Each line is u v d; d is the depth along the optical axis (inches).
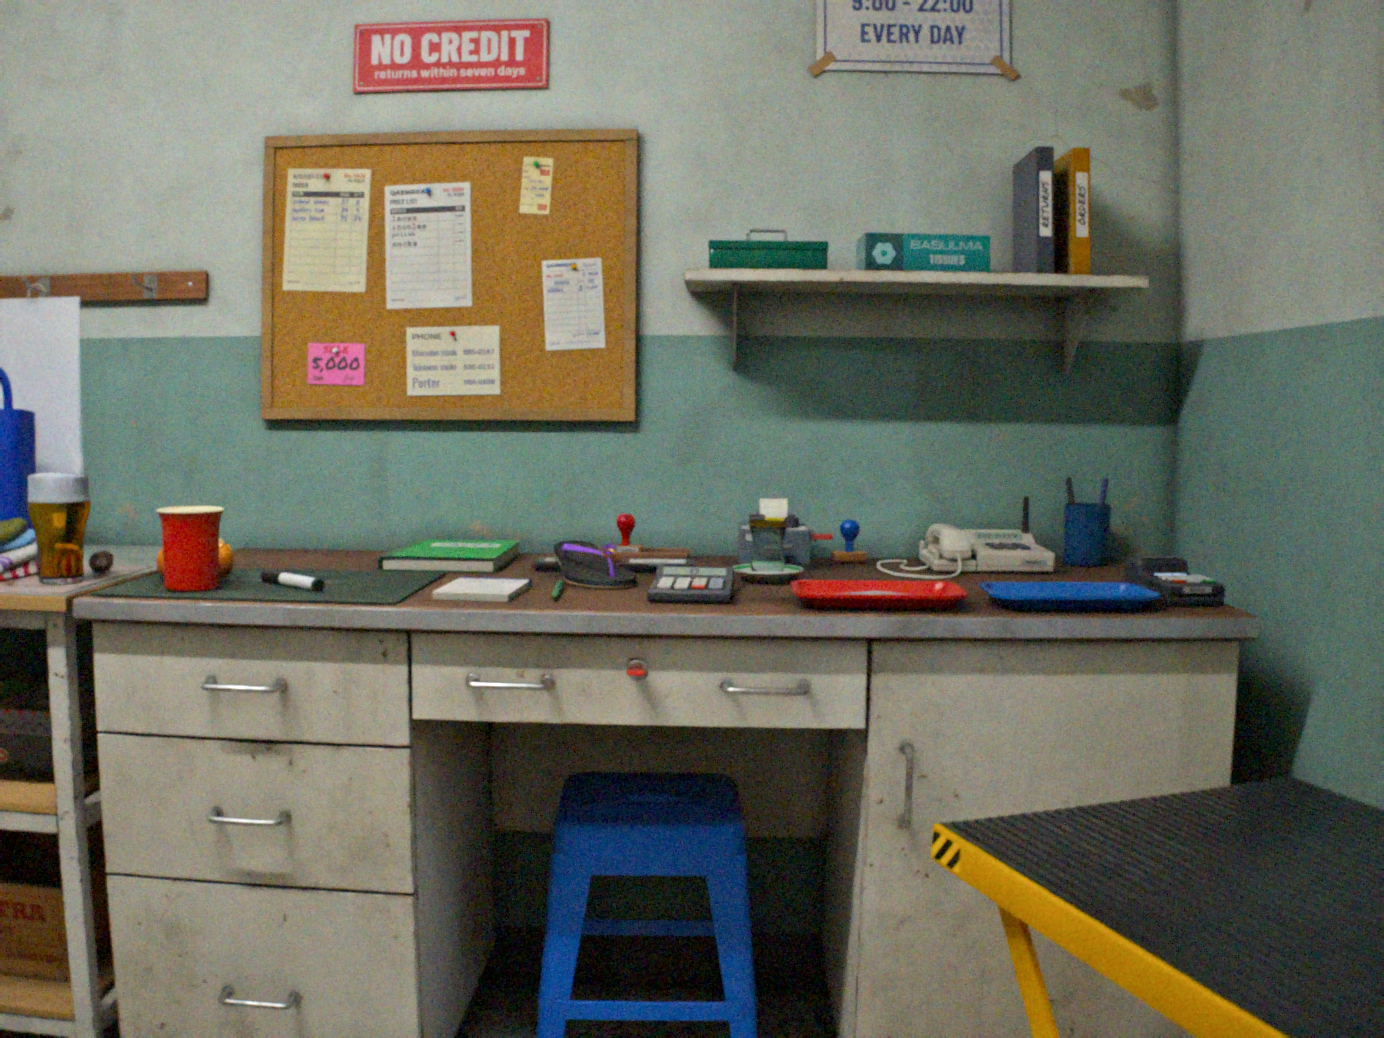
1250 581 72.45
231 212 88.11
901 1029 65.17
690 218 86.57
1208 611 63.72
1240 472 74.26
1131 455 86.01
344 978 66.53
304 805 66.03
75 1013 68.13
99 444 89.60
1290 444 67.11
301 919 66.44
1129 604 63.50
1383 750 55.66
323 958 66.52
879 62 85.09
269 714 65.83
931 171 85.56
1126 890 41.35
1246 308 73.24
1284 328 67.82
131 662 66.06
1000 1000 64.81
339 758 65.78
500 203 86.52
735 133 86.07
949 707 64.03
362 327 87.49
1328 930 37.08
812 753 86.98
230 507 89.37
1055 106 84.85
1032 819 49.10
